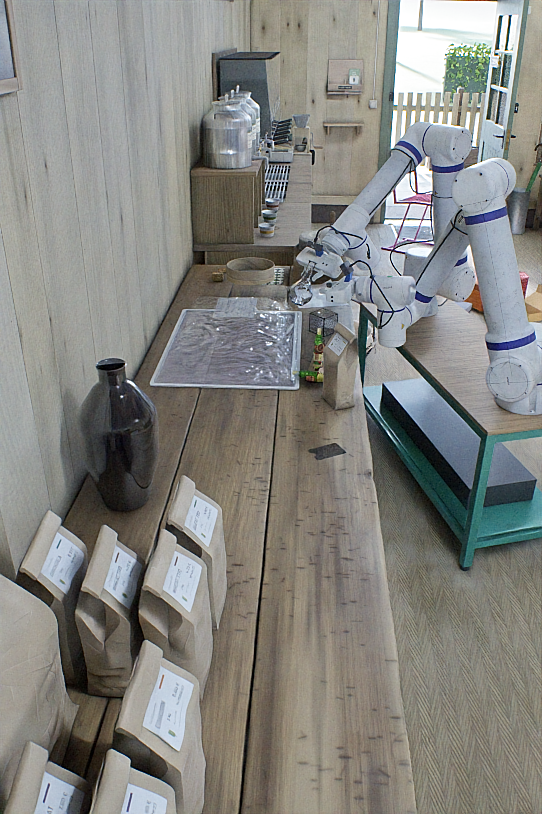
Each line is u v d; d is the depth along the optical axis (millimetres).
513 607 2471
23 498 1456
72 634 1227
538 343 2320
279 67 6575
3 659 985
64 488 1713
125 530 1653
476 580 2595
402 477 3190
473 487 2479
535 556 2709
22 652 1019
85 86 1766
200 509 1352
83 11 1722
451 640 2340
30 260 1456
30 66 1410
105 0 1902
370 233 6889
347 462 1909
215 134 3342
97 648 1171
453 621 2416
